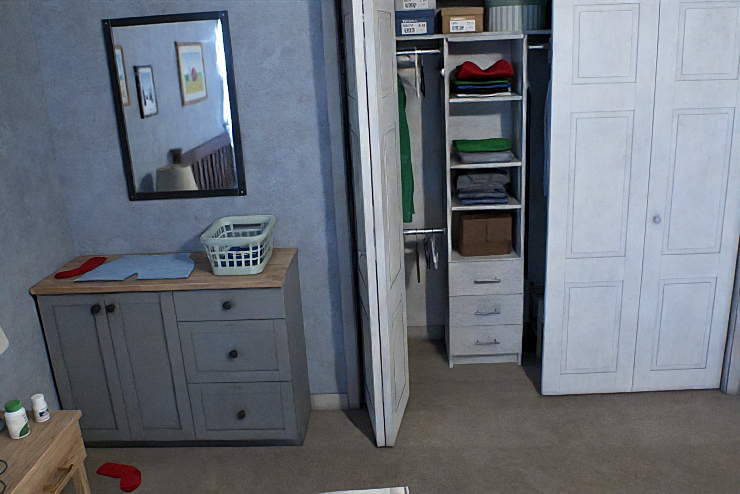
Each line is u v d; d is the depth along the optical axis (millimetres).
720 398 3126
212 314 2663
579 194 2920
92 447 3000
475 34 3118
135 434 2856
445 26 3090
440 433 2993
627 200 2925
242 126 2838
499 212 3685
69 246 3007
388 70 2644
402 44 3431
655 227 2953
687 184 2888
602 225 2961
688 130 2815
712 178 2876
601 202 2928
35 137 2743
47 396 2759
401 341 3054
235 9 2689
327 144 2850
